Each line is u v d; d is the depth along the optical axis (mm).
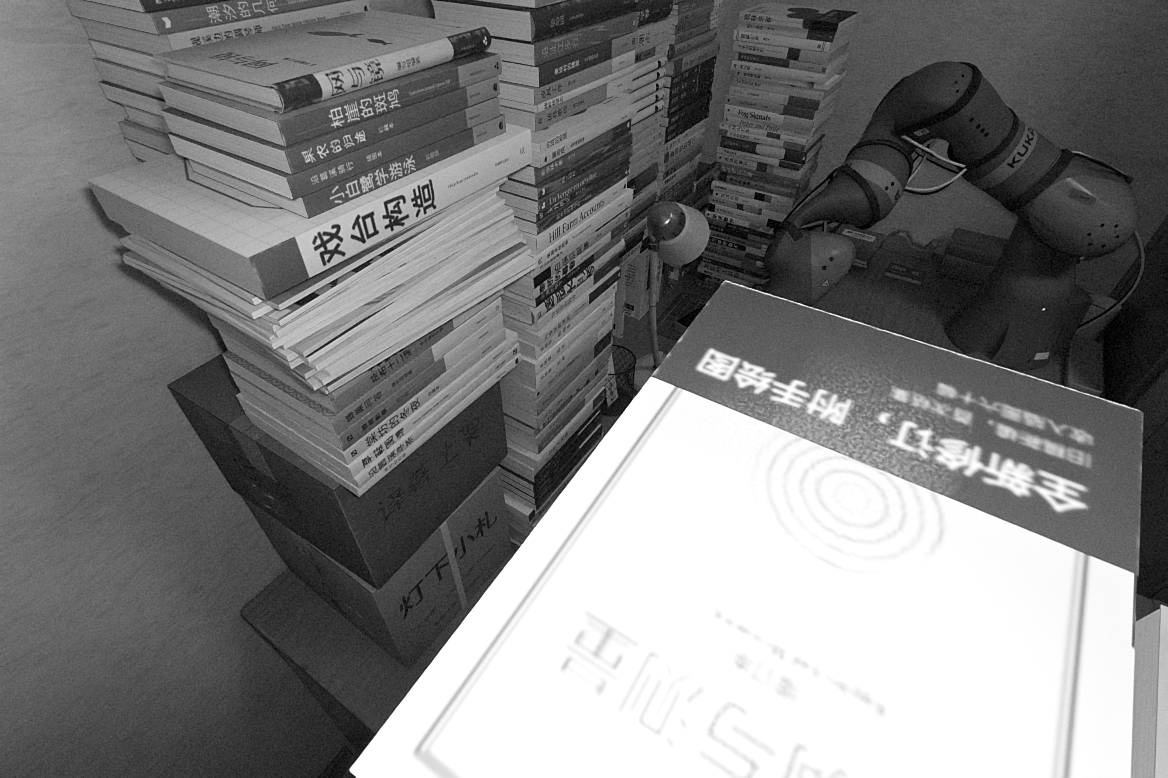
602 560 165
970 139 1144
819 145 1418
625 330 1529
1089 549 158
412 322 516
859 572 158
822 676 141
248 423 660
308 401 540
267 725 1141
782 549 164
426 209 465
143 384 704
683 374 211
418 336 532
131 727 875
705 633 149
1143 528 1385
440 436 722
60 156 560
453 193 483
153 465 752
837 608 152
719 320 230
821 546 164
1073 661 140
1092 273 1649
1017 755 128
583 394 958
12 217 548
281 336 420
